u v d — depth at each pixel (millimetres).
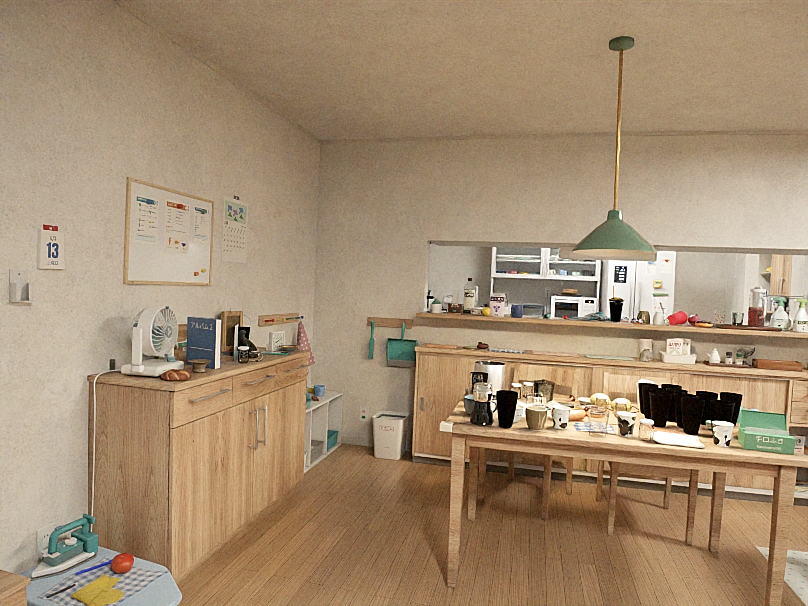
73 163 1923
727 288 5613
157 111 2342
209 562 2251
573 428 2131
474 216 3825
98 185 2044
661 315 3378
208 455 2174
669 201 3497
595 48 2355
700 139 3441
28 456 1794
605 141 3592
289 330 3755
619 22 2113
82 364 2011
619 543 2584
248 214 3145
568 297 5676
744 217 3383
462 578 2221
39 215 1798
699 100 2898
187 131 2554
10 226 1695
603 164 3598
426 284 3990
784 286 6712
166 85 2388
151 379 2017
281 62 2663
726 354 3250
